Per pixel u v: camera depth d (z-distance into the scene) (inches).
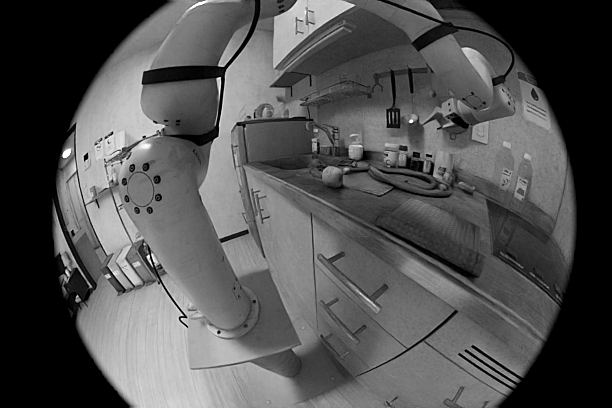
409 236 6.25
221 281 6.92
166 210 3.92
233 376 18.46
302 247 16.93
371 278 8.72
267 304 10.61
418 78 14.99
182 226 4.68
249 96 43.83
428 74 12.61
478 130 11.15
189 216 4.90
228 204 57.51
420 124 19.21
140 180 2.81
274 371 14.55
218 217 56.83
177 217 4.39
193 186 4.84
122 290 25.14
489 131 9.72
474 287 3.41
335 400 15.49
